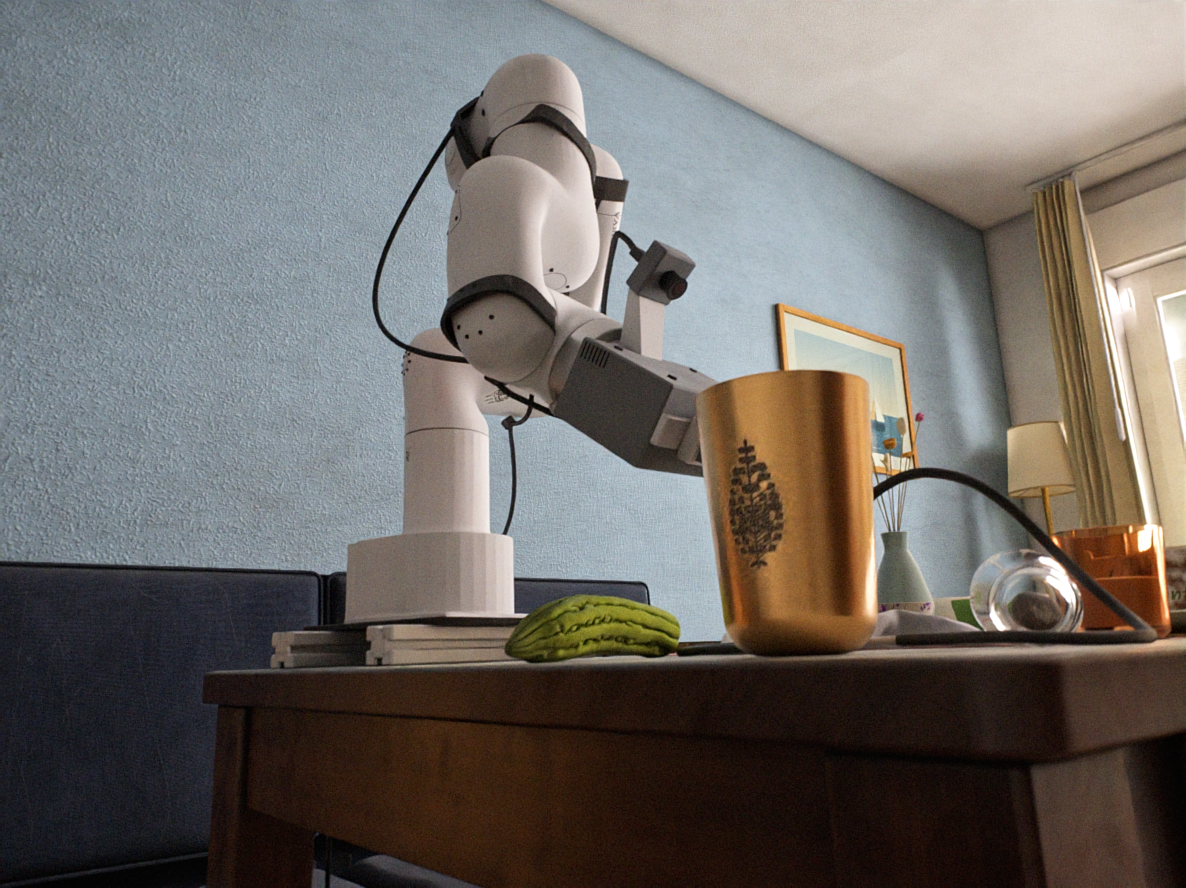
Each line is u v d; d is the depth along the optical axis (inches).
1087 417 125.95
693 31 100.19
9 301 57.39
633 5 95.84
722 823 13.21
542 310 23.29
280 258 69.79
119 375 60.63
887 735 10.33
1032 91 113.30
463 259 24.21
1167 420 128.63
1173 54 107.02
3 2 60.88
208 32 69.90
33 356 57.60
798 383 14.26
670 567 89.36
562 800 16.22
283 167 71.57
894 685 10.34
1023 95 114.07
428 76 82.84
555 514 81.62
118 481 59.23
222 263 66.77
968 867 9.95
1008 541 134.67
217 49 70.08
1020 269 145.39
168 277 64.05
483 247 23.80
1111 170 133.18
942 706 9.85
